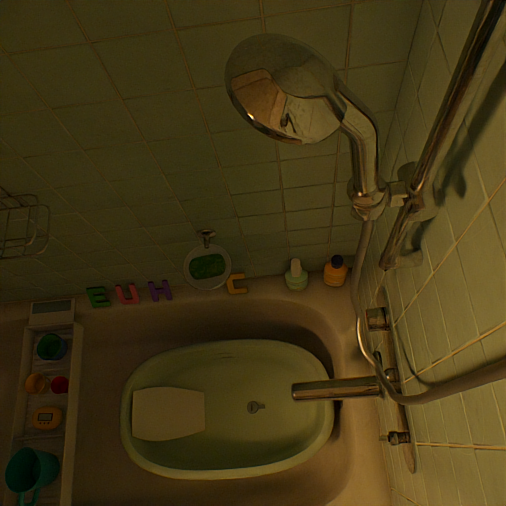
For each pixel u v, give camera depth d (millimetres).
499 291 454
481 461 551
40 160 838
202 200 1015
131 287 1484
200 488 1576
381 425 1276
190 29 596
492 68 419
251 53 334
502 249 441
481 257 488
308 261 1410
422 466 851
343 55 654
